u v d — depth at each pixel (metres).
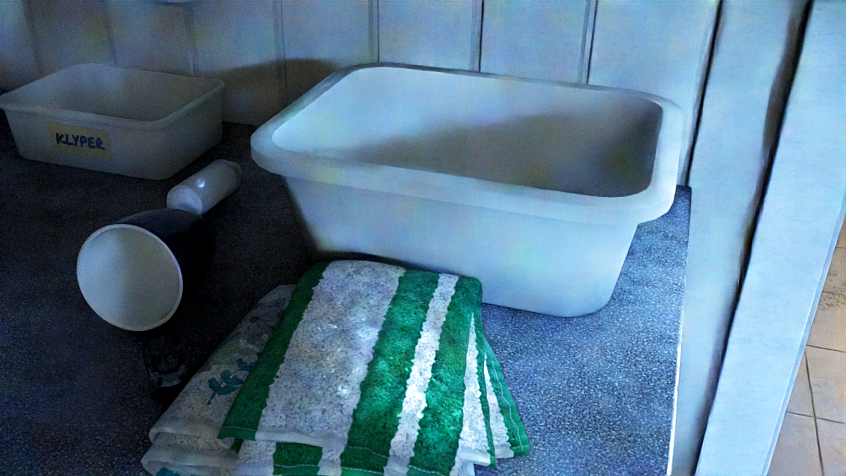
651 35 0.828
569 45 0.858
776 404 0.965
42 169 0.897
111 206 0.822
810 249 0.866
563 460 0.523
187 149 0.900
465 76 0.821
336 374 0.497
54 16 1.042
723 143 0.855
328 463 0.471
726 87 0.828
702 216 0.899
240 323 0.599
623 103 0.782
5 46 1.089
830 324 2.244
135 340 0.627
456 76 0.823
